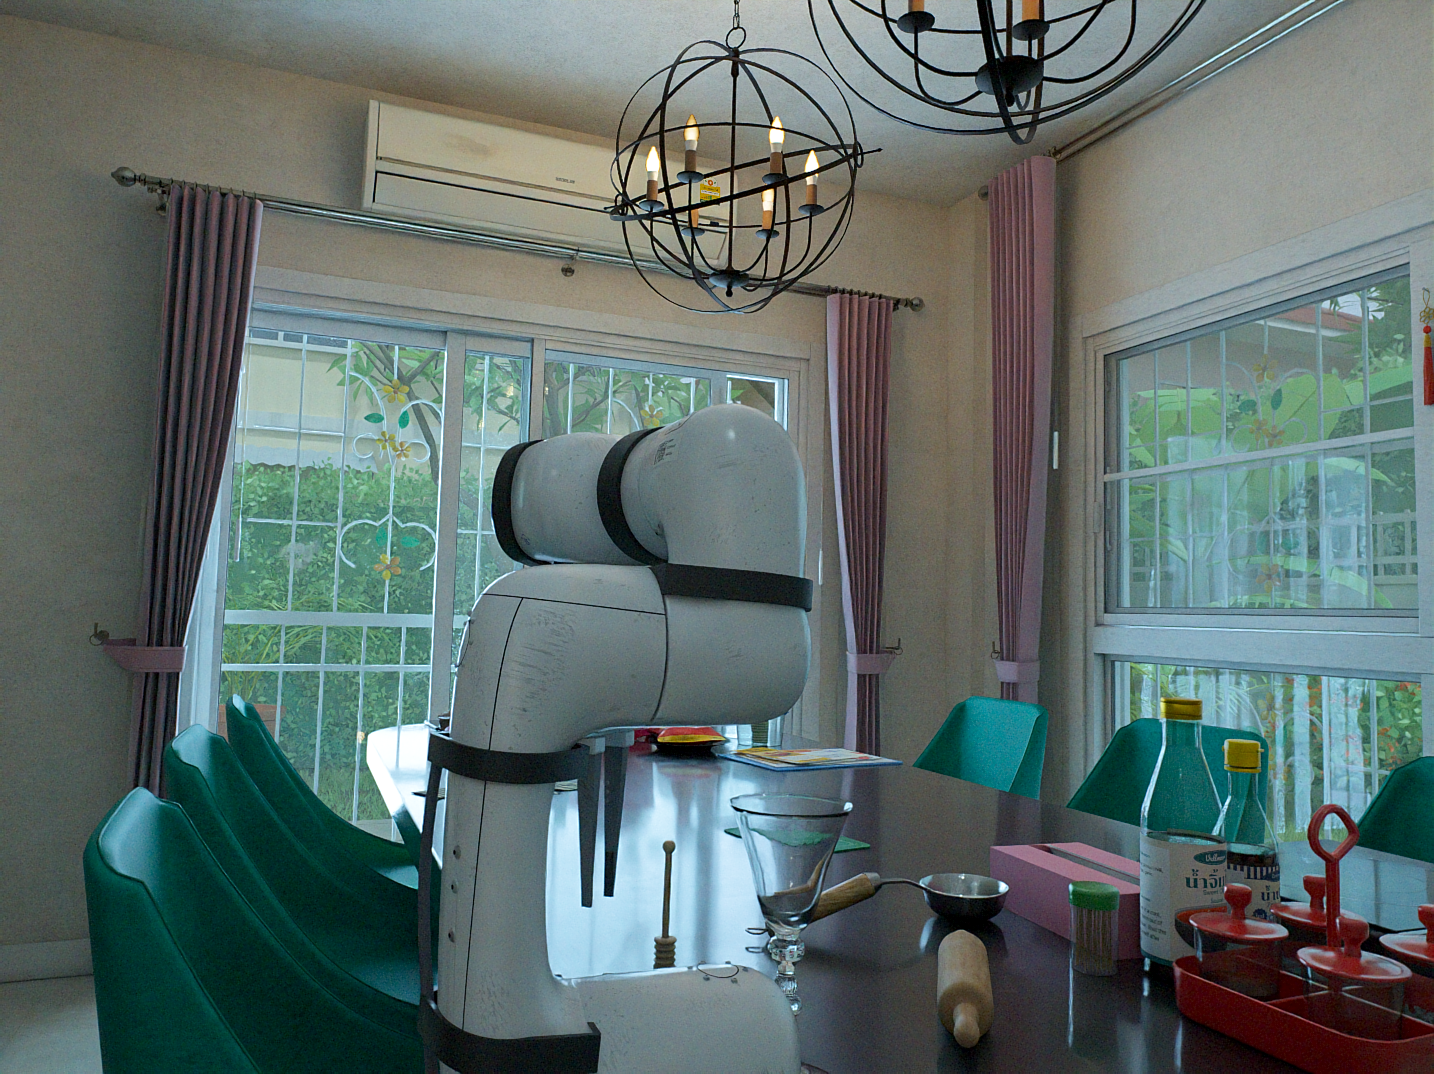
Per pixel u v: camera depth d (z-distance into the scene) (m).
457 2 2.845
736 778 1.954
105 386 3.002
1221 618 2.926
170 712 2.835
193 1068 0.804
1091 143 3.395
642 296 3.648
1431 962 0.748
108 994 0.814
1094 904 0.913
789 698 0.508
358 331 3.378
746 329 3.794
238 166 3.175
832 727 3.827
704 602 0.490
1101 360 3.424
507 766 0.444
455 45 3.063
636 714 0.484
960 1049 0.748
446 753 0.468
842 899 1.013
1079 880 1.009
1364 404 2.572
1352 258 2.607
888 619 3.946
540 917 0.458
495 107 3.437
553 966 0.899
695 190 3.521
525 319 3.472
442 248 3.394
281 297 3.202
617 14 2.882
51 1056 2.372
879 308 3.751
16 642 2.881
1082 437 3.456
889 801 1.753
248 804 1.740
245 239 2.974
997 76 1.386
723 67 3.146
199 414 2.896
